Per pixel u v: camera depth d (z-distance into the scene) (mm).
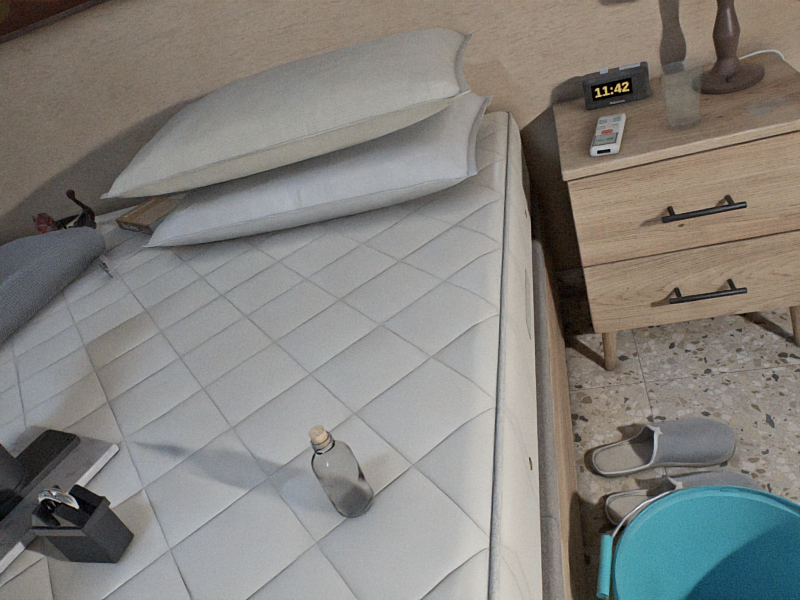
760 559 843
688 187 1088
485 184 1085
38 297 1245
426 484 578
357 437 660
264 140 1027
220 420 764
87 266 1399
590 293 1252
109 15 1465
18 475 744
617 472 1174
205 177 1081
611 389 1373
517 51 1367
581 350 1507
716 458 1130
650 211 1126
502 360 703
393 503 572
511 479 597
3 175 1795
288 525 591
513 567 528
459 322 772
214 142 1044
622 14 1290
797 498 1042
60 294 1315
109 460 769
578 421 1329
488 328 752
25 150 1731
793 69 1152
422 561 513
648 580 855
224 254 1205
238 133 1033
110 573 613
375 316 846
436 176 1019
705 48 1303
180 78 1531
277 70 1188
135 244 1429
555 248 1646
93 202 1801
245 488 651
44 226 1505
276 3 1388
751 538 833
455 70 1051
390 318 830
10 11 1470
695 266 1178
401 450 624
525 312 925
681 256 1170
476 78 1416
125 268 1318
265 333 904
